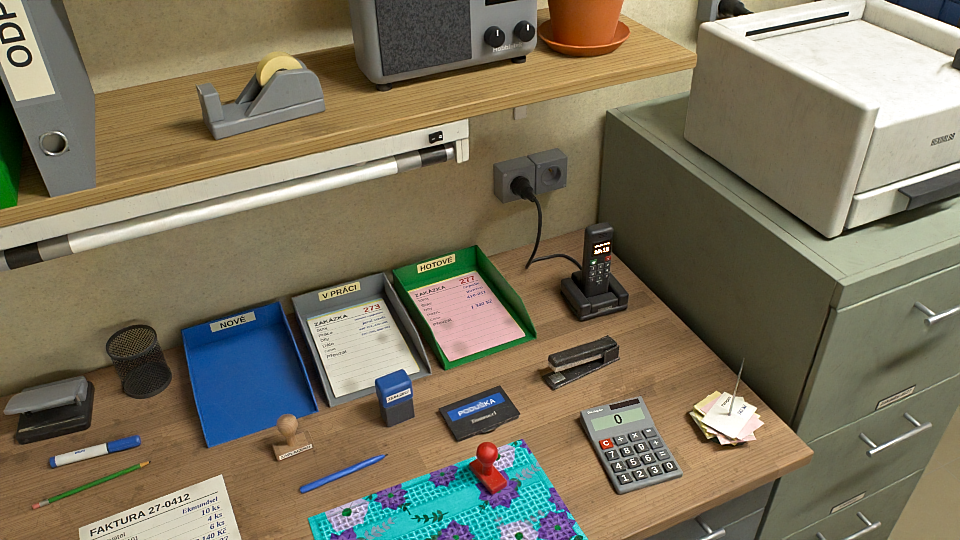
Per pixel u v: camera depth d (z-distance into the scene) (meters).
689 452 1.143
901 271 1.067
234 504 1.095
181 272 1.308
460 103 1.009
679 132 1.392
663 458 1.117
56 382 1.252
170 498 1.105
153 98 1.060
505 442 1.172
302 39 1.171
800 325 1.127
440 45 1.027
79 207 0.870
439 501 1.086
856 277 1.037
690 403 1.222
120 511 1.089
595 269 1.364
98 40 1.051
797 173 1.117
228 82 1.094
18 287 1.200
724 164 1.269
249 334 1.387
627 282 1.477
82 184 0.858
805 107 1.066
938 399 1.382
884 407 1.303
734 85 1.191
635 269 1.542
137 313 1.316
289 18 1.145
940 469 1.989
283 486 1.118
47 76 0.780
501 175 1.430
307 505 1.090
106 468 1.153
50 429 1.198
